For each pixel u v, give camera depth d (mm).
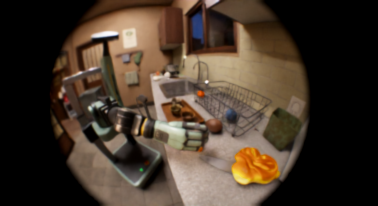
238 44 481
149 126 219
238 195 118
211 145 295
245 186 134
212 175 193
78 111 387
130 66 1823
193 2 716
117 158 738
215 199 126
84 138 1135
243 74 515
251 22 300
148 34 1638
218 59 717
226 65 648
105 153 596
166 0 1186
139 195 559
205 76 982
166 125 223
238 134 322
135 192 582
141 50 1738
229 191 137
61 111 1363
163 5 1369
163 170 890
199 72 967
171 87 1182
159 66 2076
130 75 1844
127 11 1172
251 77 459
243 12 233
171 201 538
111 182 608
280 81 274
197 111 510
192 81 1137
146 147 939
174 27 1136
